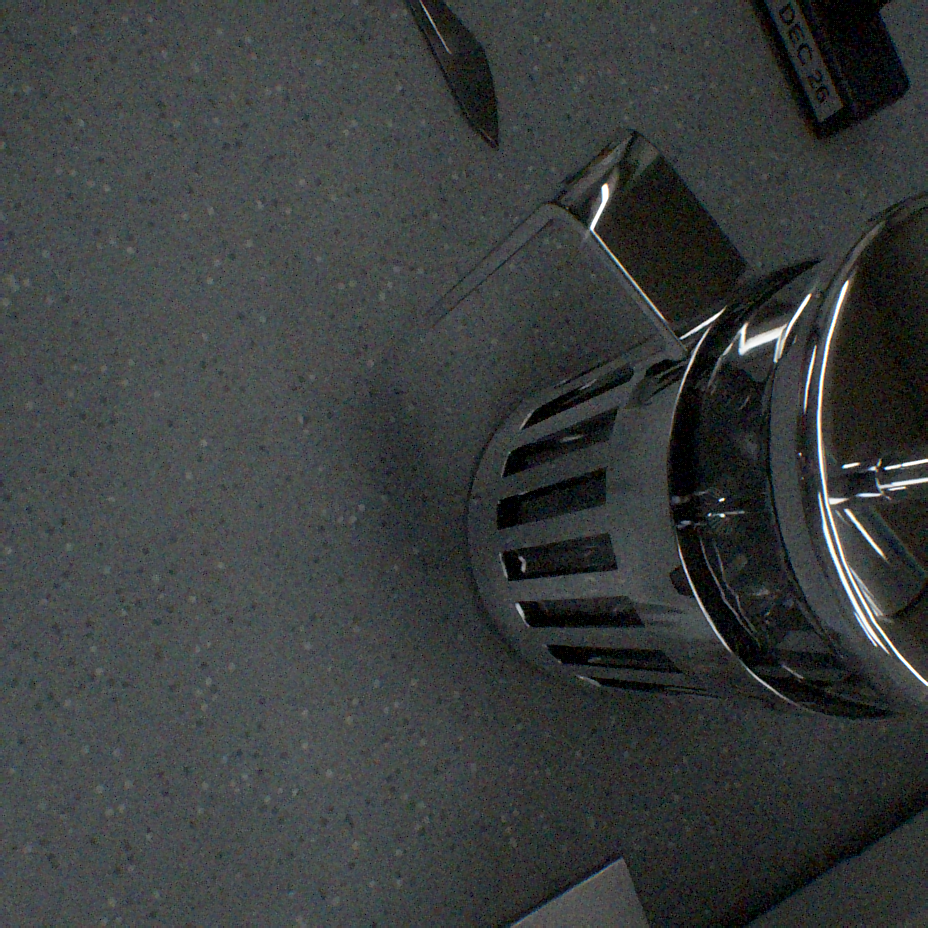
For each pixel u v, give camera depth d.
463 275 0.241
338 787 0.273
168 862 0.259
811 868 0.311
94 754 0.256
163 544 0.266
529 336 0.300
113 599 0.261
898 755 0.323
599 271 0.309
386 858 0.275
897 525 0.153
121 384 0.266
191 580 0.267
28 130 0.265
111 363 0.266
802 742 0.314
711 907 0.300
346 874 0.271
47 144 0.266
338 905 0.270
